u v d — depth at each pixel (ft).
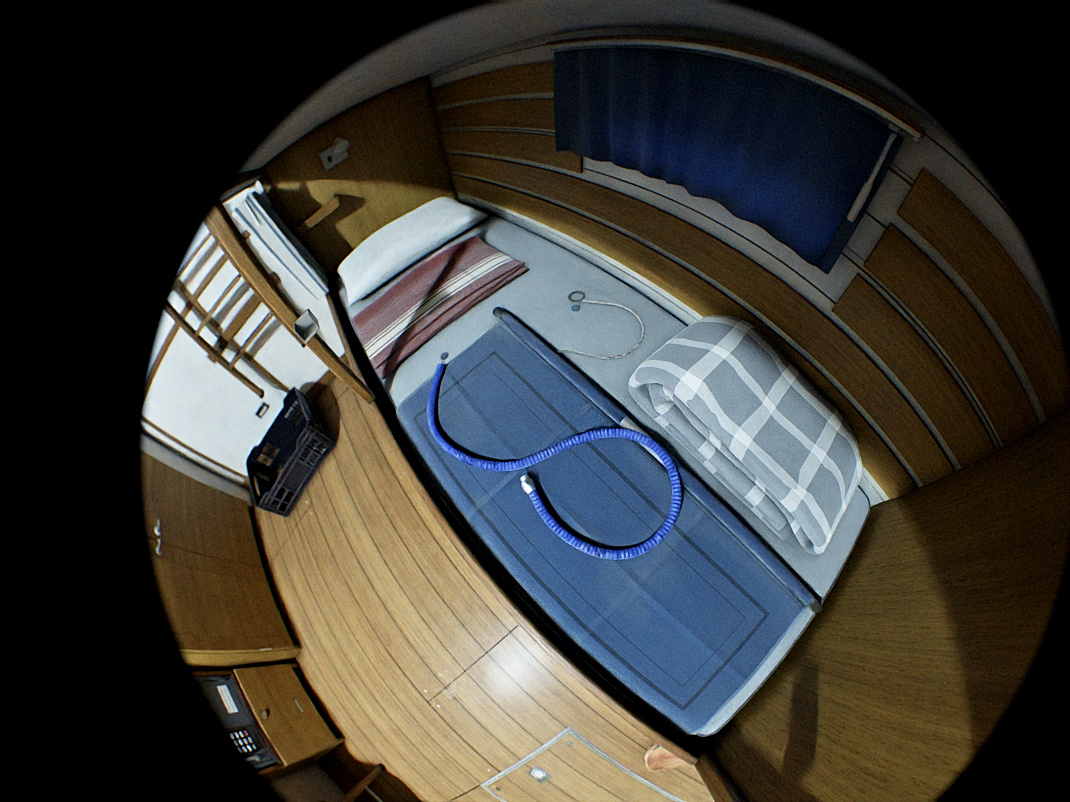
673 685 1.548
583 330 2.357
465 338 2.320
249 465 2.734
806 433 1.725
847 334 1.474
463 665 2.798
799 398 1.803
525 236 2.840
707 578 1.782
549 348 2.204
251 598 2.034
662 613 1.710
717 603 1.731
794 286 1.552
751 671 1.572
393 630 2.845
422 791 2.013
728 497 1.957
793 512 1.583
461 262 2.585
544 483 1.945
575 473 1.973
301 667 2.391
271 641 1.954
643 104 1.045
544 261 2.659
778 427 1.730
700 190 1.370
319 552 3.050
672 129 1.100
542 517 1.823
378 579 3.037
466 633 2.931
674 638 1.659
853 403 1.756
